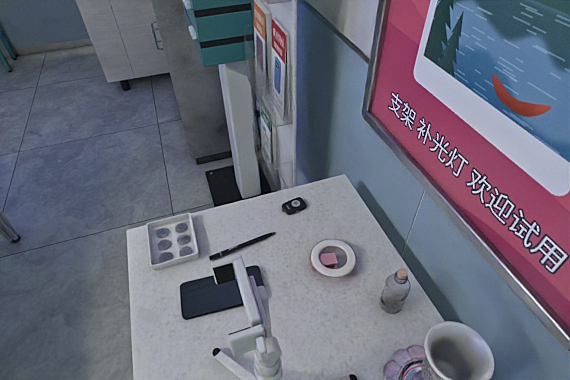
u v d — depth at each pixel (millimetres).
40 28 2941
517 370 549
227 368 565
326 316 622
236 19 1102
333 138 1015
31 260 1602
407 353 572
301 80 1151
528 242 466
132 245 730
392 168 751
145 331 607
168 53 1577
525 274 483
